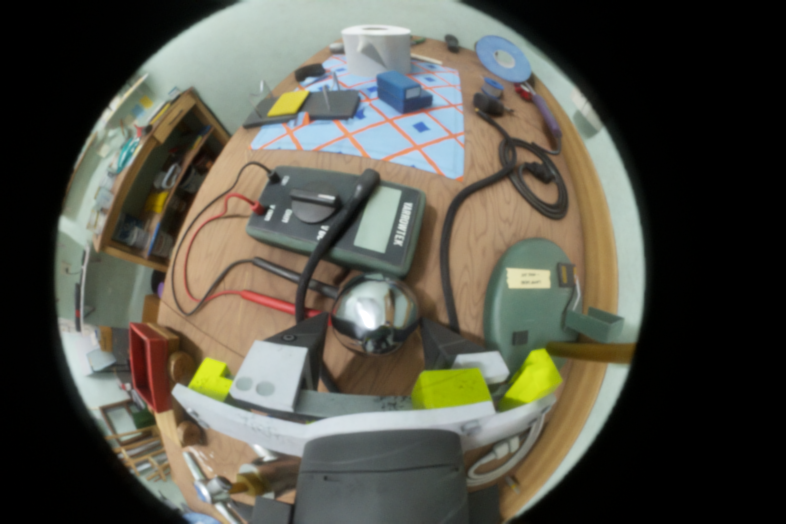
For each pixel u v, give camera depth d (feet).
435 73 0.765
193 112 2.483
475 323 0.543
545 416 0.411
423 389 0.183
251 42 1.202
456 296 0.566
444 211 0.614
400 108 0.673
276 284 0.641
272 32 1.080
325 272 0.628
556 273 0.452
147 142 1.721
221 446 0.556
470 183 0.620
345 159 0.694
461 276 0.573
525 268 0.477
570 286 0.417
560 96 0.355
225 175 0.770
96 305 1.948
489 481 0.384
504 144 0.617
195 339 0.650
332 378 0.570
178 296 0.695
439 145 0.656
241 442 0.555
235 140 0.815
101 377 2.986
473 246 0.583
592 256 0.429
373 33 0.468
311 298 0.619
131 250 2.839
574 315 0.331
